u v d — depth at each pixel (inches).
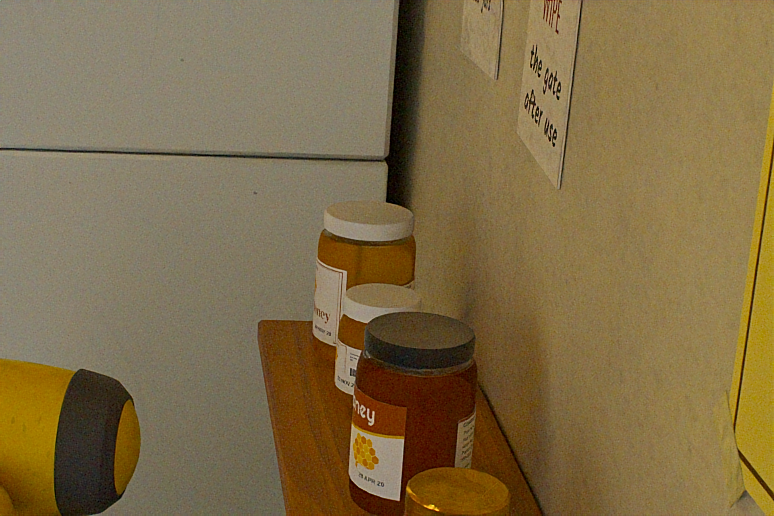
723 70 30.93
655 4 35.17
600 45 39.37
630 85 36.85
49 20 61.52
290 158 64.71
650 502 34.70
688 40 32.97
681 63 33.37
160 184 64.00
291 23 62.77
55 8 61.42
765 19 28.88
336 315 51.83
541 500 44.05
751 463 28.67
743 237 29.69
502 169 49.83
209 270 65.33
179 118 63.31
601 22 39.33
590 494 39.30
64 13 61.52
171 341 66.02
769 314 28.01
